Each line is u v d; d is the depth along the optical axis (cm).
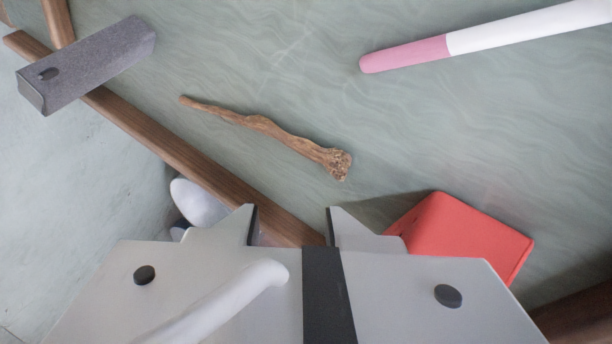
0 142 60.6
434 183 20.0
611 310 16.1
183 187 131.5
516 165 16.8
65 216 88.1
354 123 21.1
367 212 24.6
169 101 31.9
